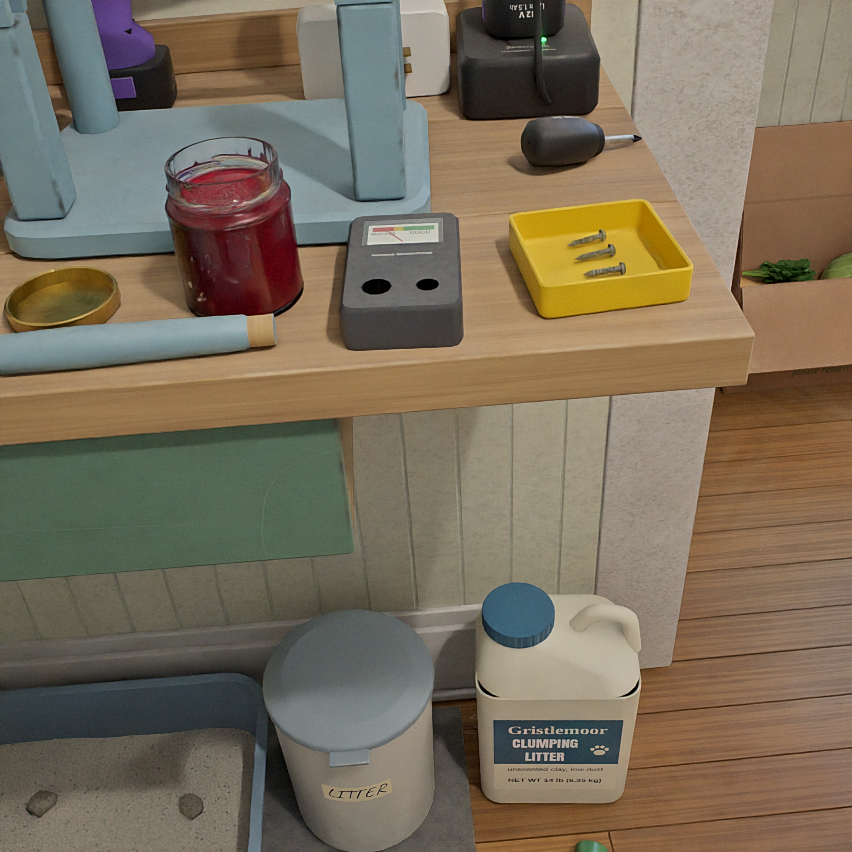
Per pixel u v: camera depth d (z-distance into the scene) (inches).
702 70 36.16
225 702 52.65
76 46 27.30
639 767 52.89
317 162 26.55
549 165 27.14
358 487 47.69
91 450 22.24
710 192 39.20
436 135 29.63
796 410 74.66
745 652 58.15
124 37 30.65
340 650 46.94
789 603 60.76
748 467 70.18
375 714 44.20
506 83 29.41
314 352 21.38
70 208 25.28
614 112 30.28
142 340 20.92
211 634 52.96
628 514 49.78
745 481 69.12
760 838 49.47
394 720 44.16
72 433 21.52
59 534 23.73
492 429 46.03
